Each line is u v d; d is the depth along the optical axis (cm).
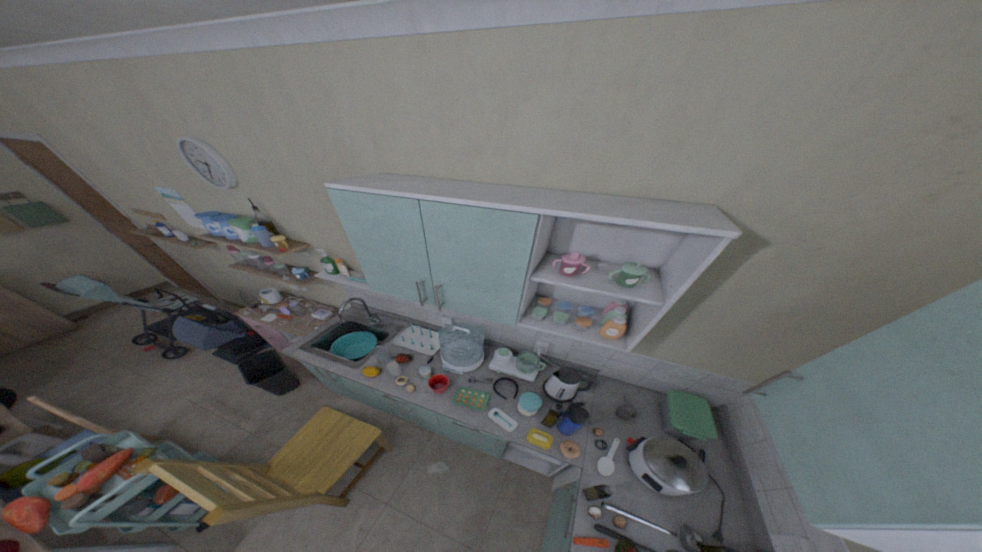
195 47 94.6
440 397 137.4
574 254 81.4
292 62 87.2
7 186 235.7
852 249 70.0
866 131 55.1
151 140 144.8
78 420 124.9
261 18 76.1
